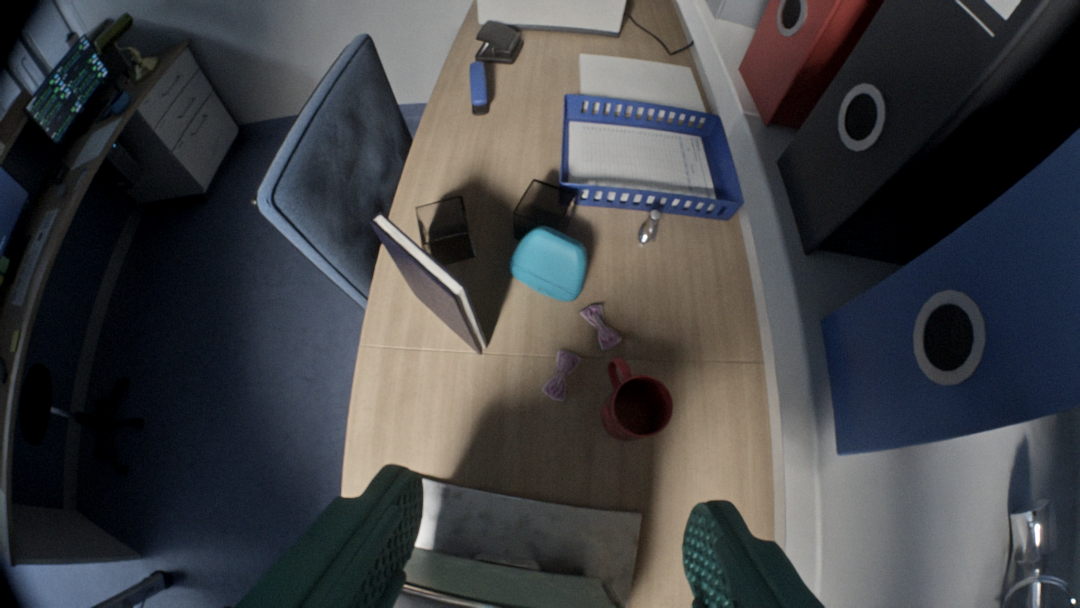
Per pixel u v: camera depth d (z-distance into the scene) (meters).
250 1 0.926
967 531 0.106
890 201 0.110
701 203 0.733
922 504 0.110
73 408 0.895
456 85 0.811
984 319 0.062
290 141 0.440
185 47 0.944
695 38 0.227
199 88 1.144
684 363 0.621
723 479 0.560
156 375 1.135
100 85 0.721
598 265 0.669
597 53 0.905
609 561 0.494
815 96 0.152
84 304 1.006
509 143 0.752
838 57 0.128
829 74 0.138
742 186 0.178
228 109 1.424
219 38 1.026
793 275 0.140
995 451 0.121
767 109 0.165
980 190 0.092
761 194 0.160
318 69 1.359
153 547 0.866
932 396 0.077
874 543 0.104
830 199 0.125
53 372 0.775
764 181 0.158
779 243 0.147
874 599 0.096
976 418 0.062
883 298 0.100
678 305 0.657
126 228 1.277
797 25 0.127
